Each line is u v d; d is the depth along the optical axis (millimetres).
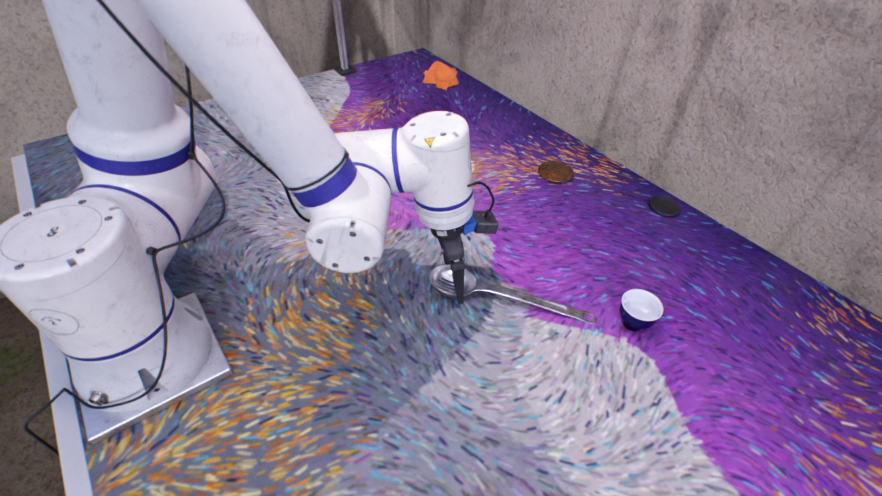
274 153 524
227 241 1018
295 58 1928
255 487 664
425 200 735
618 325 897
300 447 706
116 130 638
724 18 1018
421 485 675
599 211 1147
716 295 964
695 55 1099
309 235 581
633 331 889
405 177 697
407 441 720
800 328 911
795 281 1002
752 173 1101
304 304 902
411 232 1063
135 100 621
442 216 749
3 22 1358
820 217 1022
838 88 907
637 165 1354
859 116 898
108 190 663
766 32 966
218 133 1329
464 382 796
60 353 807
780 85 983
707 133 1150
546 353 845
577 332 881
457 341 856
